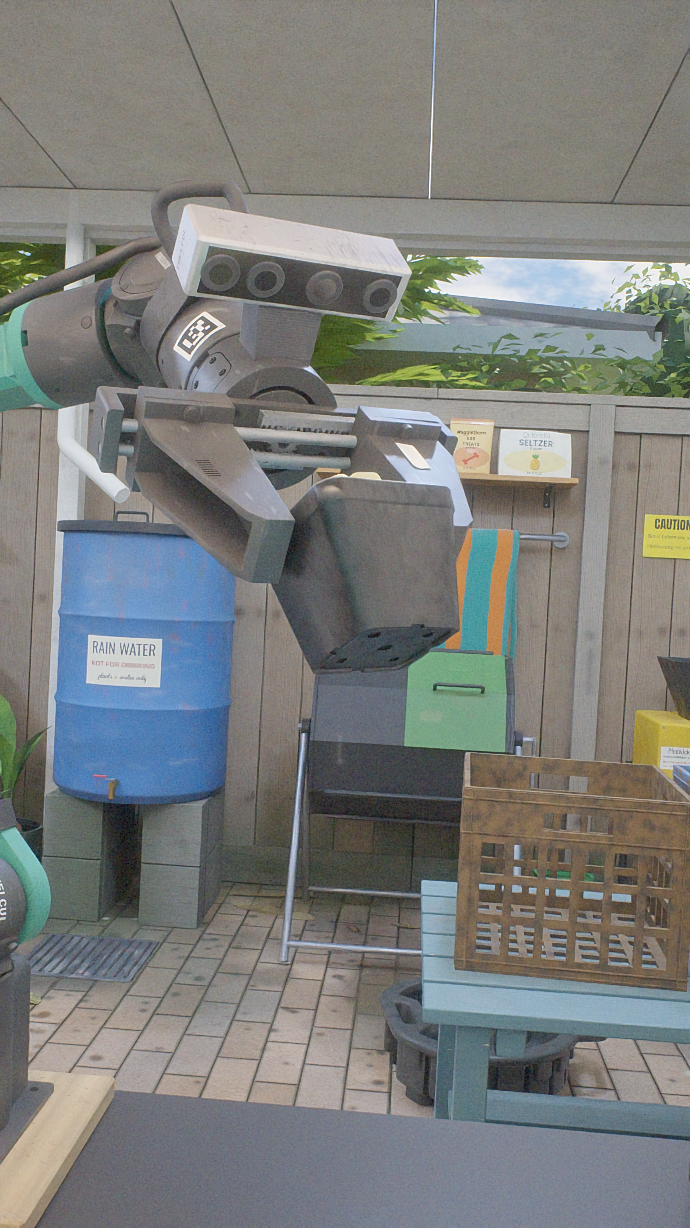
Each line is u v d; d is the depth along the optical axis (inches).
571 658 144.85
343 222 137.78
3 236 144.15
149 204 139.46
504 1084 83.54
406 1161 23.50
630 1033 52.71
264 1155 23.44
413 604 13.01
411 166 127.27
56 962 113.88
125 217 139.72
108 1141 23.68
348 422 16.57
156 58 104.03
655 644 144.03
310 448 16.87
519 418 143.73
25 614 149.87
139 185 138.15
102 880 129.44
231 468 13.97
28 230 143.25
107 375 20.32
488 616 141.17
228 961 117.52
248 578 13.50
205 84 109.52
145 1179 22.27
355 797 118.98
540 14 92.55
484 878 58.60
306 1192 22.10
